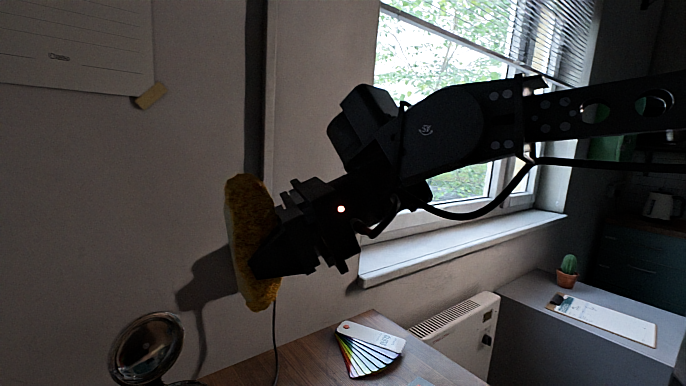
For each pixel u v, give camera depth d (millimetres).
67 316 487
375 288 931
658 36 2500
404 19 864
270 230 262
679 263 2068
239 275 267
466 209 1448
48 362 483
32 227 444
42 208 447
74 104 448
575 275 1539
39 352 474
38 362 476
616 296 1481
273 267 246
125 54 471
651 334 1180
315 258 293
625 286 2285
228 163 598
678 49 2421
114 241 508
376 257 1008
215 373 598
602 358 1153
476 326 1183
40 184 441
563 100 210
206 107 556
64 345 492
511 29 1490
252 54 588
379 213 294
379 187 281
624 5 1876
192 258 588
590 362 1182
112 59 462
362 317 814
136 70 482
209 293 621
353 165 322
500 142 224
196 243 588
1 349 447
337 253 260
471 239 1261
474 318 1160
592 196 2202
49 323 475
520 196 1792
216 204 598
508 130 221
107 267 508
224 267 630
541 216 1765
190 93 536
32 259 450
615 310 1350
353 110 304
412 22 882
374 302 940
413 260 1003
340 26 695
